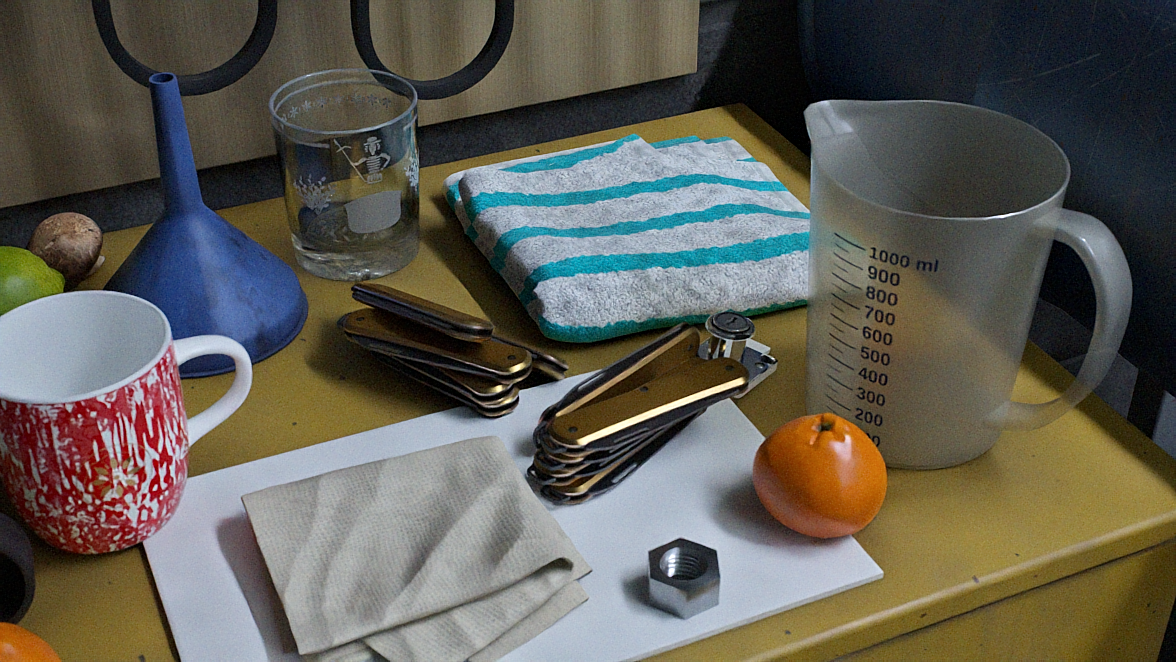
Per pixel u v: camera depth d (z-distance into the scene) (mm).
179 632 659
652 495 734
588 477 729
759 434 773
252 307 826
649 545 706
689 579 688
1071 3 839
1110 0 818
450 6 975
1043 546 712
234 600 675
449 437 770
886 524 724
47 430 647
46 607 677
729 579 688
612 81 1055
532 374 821
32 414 642
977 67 898
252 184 993
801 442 691
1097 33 822
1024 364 831
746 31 1092
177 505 715
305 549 678
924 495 741
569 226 882
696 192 916
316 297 881
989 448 771
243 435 777
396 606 645
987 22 889
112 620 671
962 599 693
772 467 695
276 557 672
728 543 707
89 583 689
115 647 658
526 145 1064
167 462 688
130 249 923
